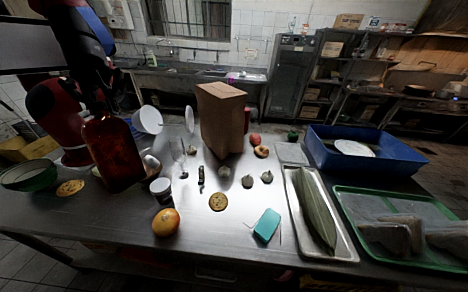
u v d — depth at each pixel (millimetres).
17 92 1822
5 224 493
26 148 1623
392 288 735
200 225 528
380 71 2741
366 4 2247
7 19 454
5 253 1067
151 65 2908
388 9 2256
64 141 644
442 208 634
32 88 506
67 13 303
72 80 333
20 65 500
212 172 740
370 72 2766
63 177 662
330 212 566
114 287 959
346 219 579
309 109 2896
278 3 2332
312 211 555
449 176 2033
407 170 743
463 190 1836
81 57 315
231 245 482
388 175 778
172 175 709
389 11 2267
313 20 2412
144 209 564
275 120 3167
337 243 506
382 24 2274
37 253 1078
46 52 535
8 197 570
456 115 2484
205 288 980
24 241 686
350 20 2112
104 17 2654
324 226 513
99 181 656
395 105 2505
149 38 2781
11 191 592
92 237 477
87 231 491
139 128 913
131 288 960
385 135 928
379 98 2463
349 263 461
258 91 3169
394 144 868
